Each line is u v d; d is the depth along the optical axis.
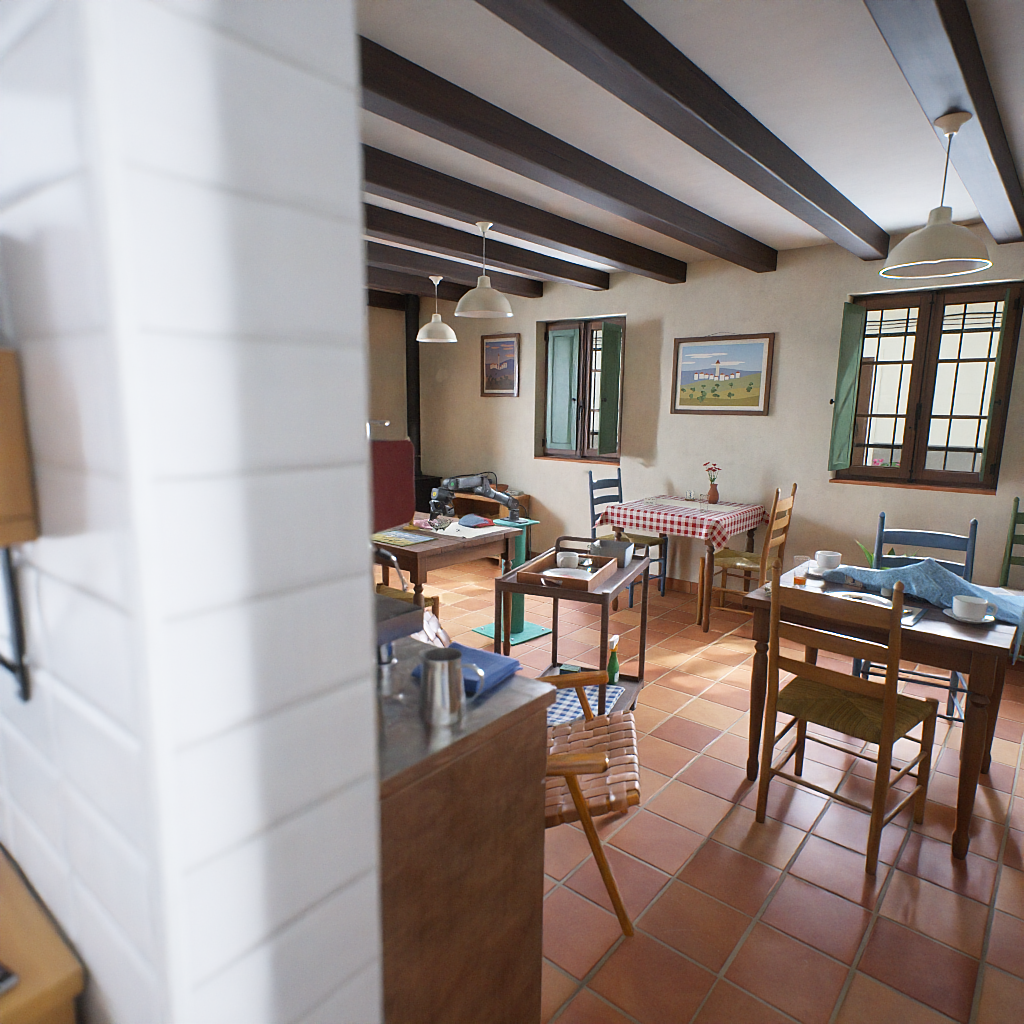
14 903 0.740
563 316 5.670
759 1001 1.689
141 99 0.435
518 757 1.273
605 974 1.757
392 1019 1.092
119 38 0.423
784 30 1.876
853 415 4.400
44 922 0.713
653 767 2.740
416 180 2.937
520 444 6.146
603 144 2.691
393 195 2.928
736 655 3.966
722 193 3.304
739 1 1.744
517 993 1.369
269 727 0.563
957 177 3.067
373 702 0.646
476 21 1.840
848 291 4.281
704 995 1.702
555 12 1.554
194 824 0.523
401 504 1.327
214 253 0.481
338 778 0.625
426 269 4.753
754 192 3.285
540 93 2.259
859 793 2.586
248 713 0.546
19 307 0.555
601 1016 1.640
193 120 0.460
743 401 4.779
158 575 0.476
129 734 0.530
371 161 2.750
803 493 4.608
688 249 4.506
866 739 2.125
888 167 2.938
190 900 0.527
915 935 1.907
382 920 1.046
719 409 4.897
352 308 0.575
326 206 0.545
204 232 0.474
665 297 5.070
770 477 4.739
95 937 0.641
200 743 0.521
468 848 1.189
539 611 4.742
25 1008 0.623
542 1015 1.640
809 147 2.713
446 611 4.717
